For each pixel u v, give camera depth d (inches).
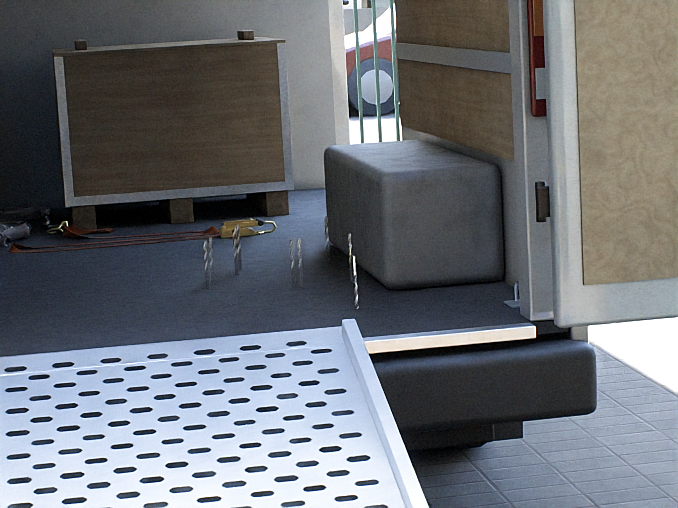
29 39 245.33
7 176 247.69
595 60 139.41
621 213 141.84
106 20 246.96
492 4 163.35
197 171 224.70
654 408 198.15
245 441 129.43
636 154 141.30
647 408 198.33
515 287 156.42
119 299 169.86
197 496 122.99
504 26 159.78
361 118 383.63
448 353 145.34
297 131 254.67
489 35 165.38
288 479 124.97
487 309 154.05
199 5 249.13
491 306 155.38
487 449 184.67
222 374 138.10
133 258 196.78
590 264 142.01
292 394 135.43
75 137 221.05
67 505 121.84
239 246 183.67
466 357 144.15
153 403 134.10
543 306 147.04
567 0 138.41
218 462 126.88
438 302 158.80
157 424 131.41
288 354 141.02
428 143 191.94
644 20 139.68
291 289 170.20
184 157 224.09
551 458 179.77
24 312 165.46
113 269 189.39
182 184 224.58
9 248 210.77
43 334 153.71
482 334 144.73
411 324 149.09
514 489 169.47
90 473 125.44
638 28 139.69
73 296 173.11
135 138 222.52
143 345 142.12
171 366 139.14
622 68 139.95
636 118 140.83
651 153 141.53
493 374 144.21
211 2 249.39
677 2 139.97
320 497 123.03
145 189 223.77
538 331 147.30
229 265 187.71
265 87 224.69
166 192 224.31
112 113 221.47
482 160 173.24
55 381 136.89
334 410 133.43
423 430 144.15
